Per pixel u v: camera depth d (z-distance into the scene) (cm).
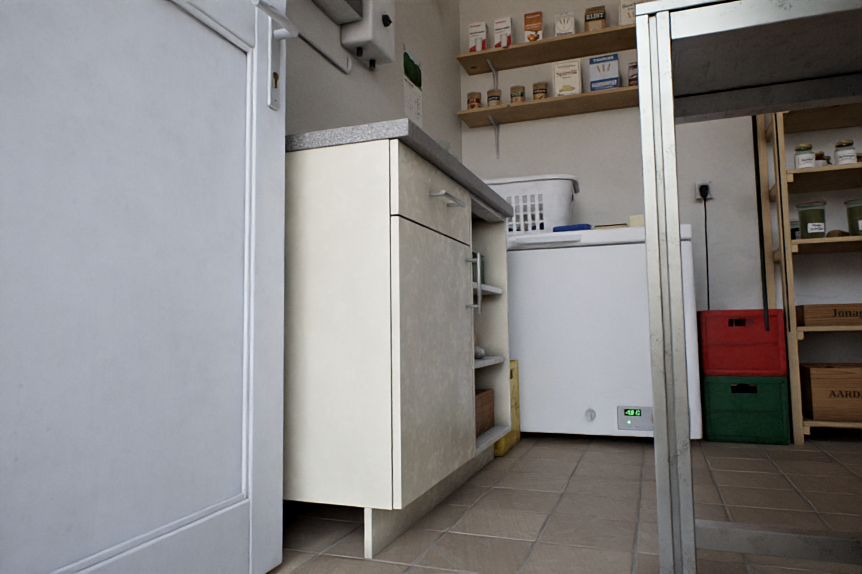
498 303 215.5
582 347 238.2
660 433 71.0
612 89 282.8
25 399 71.1
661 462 70.7
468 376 166.6
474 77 332.7
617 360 233.4
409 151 132.3
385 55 210.9
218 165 105.7
